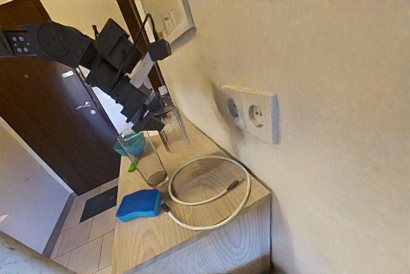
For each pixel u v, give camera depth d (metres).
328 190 0.194
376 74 0.107
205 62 0.356
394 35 0.091
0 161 1.383
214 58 0.312
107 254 1.285
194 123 0.731
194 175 0.436
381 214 0.144
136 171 0.548
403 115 0.103
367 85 0.115
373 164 0.134
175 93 0.826
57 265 0.657
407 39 0.087
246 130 0.304
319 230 0.241
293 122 0.202
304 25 0.137
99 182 2.188
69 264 1.306
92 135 1.890
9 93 1.438
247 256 0.435
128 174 0.548
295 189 0.258
